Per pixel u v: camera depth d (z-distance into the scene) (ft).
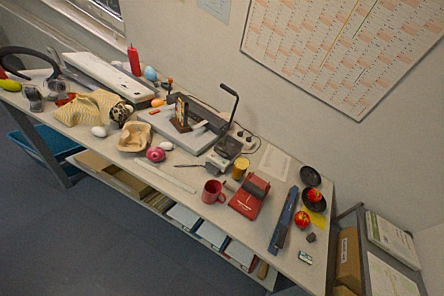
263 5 2.924
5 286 3.441
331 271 4.105
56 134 4.855
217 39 3.525
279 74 3.379
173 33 3.831
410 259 3.521
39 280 3.591
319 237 3.057
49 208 4.293
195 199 2.646
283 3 2.811
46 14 4.952
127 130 2.827
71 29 4.908
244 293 4.523
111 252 4.138
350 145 3.644
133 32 4.213
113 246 4.213
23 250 3.768
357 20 2.598
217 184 2.710
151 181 2.589
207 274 4.480
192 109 3.487
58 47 4.768
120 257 4.133
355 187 4.165
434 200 3.636
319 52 2.958
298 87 3.372
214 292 4.317
